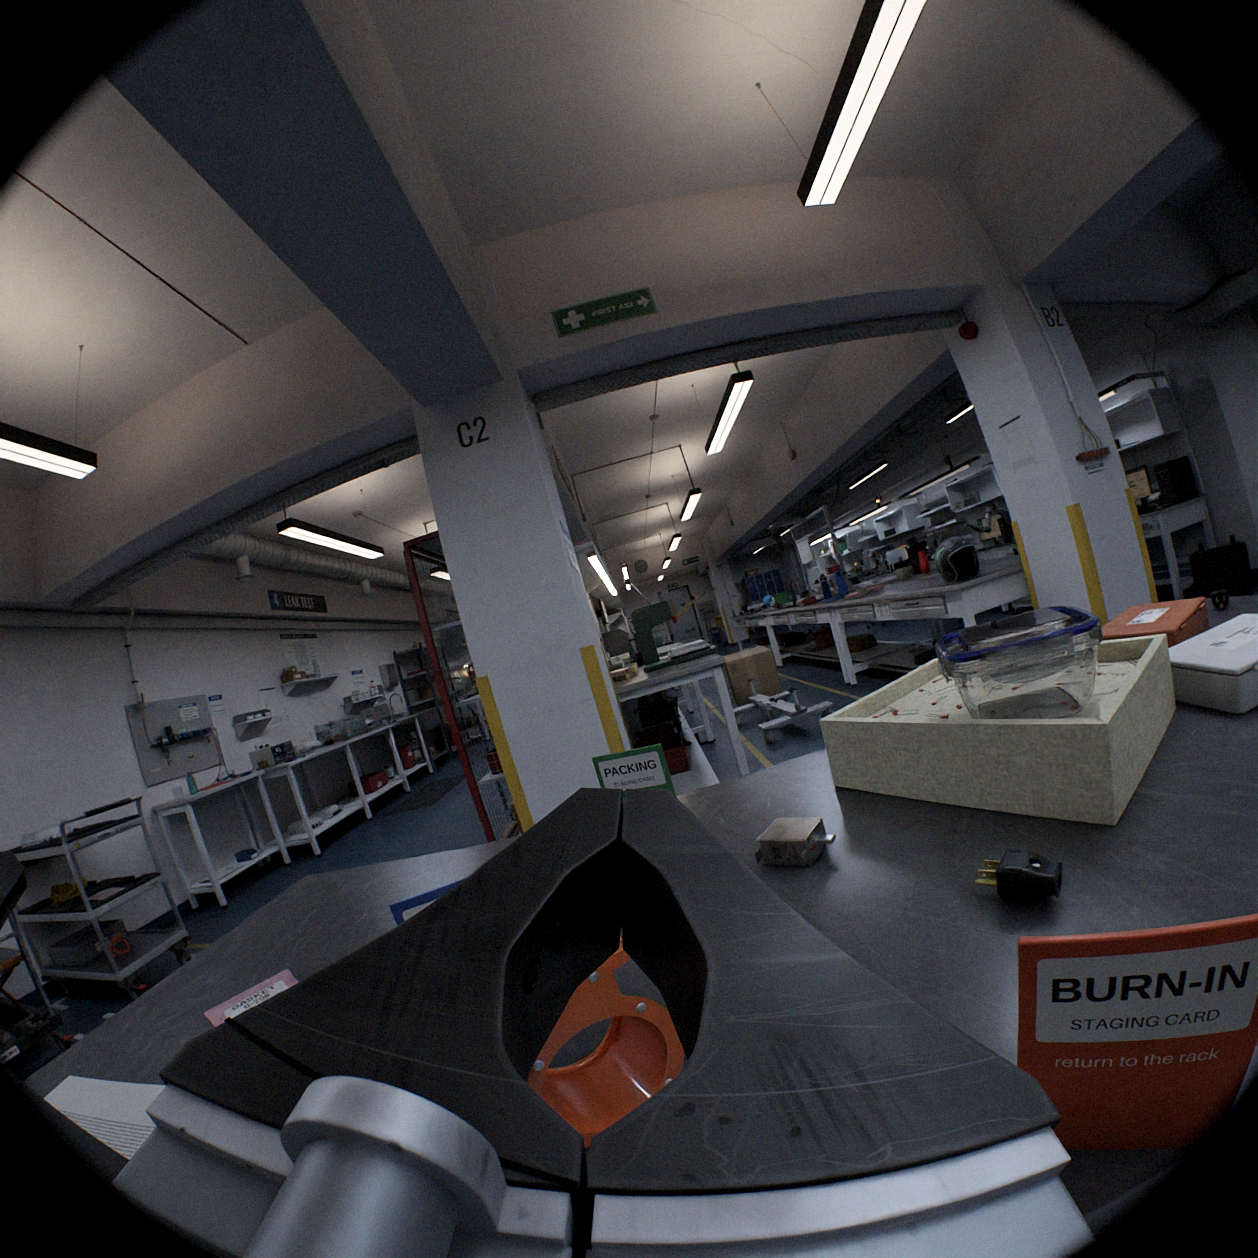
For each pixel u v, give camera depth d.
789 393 5.138
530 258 2.079
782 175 2.015
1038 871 0.259
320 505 4.411
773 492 7.273
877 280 2.060
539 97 1.359
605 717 2.054
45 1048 1.066
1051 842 0.315
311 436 2.086
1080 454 2.002
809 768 0.683
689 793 0.737
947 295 2.147
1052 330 2.042
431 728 7.569
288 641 5.074
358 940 0.486
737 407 3.483
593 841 0.083
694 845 0.081
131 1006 0.348
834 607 4.665
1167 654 0.393
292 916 0.579
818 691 5.021
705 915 0.063
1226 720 0.325
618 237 2.075
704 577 16.994
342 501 4.521
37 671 2.120
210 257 1.480
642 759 0.591
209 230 1.356
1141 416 3.495
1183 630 0.504
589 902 0.079
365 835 4.138
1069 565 2.173
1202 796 0.260
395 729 6.677
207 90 0.502
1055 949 0.117
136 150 0.875
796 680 5.991
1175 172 1.021
